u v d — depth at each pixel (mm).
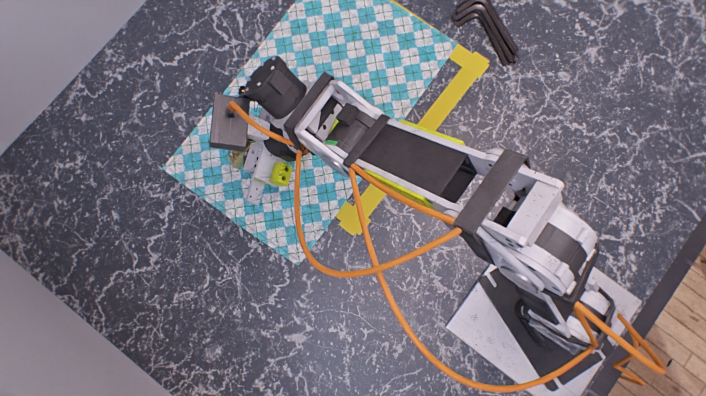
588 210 810
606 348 748
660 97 846
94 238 804
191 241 803
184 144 829
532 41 865
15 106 791
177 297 787
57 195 818
